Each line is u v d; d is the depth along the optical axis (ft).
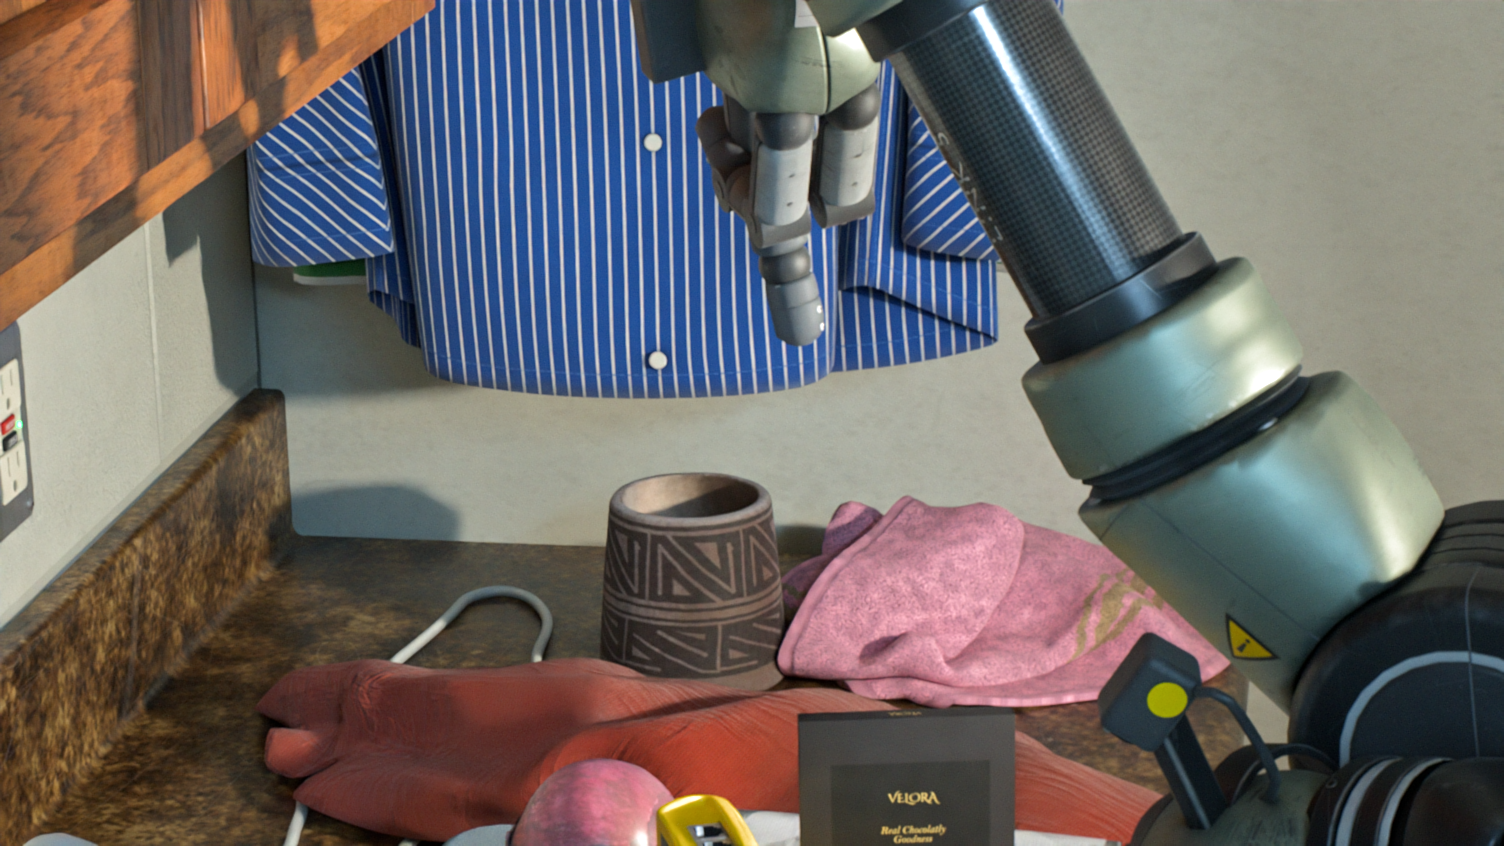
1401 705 3.225
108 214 3.676
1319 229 6.893
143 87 3.569
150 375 6.891
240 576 7.252
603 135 6.519
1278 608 3.281
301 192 6.661
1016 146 3.331
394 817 5.934
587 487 7.466
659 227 6.526
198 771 6.354
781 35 3.637
